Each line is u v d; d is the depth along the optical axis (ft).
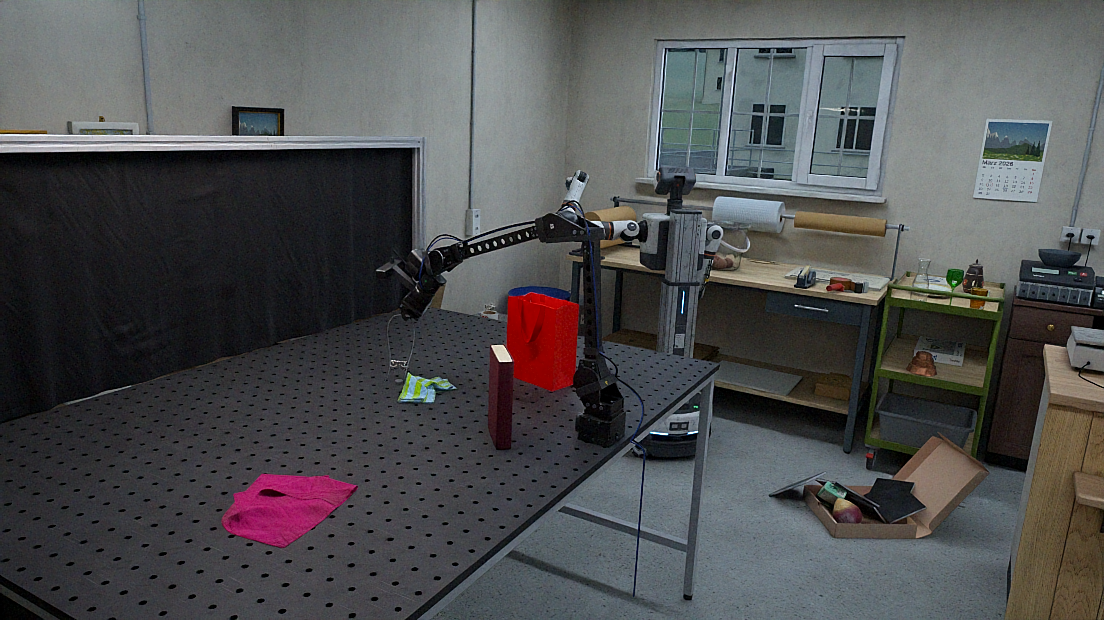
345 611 4.070
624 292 17.871
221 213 7.725
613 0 16.753
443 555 4.621
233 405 6.768
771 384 14.636
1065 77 12.976
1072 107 12.999
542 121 16.938
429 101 13.613
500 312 16.671
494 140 15.490
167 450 5.845
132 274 6.981
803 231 15.574
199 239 7.532
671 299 12.422
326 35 11.415
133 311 7.042
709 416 8.667
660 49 16.565
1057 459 7.971
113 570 4.340
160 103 9.391
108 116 8.885
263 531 4.789
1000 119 13.527
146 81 9.136
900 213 14.611
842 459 13.306
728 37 15.650
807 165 15.382
